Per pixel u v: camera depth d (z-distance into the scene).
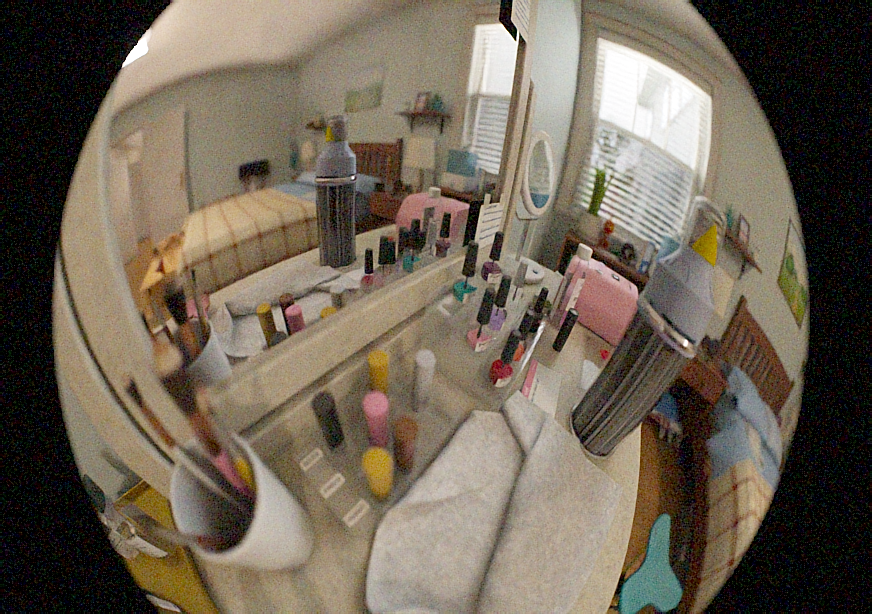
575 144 1.082
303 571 0.109
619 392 0.194
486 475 0.204
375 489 0.148
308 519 0.138
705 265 0.101
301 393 0.205
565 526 0.153
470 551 0.147
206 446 0.078
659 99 0.562
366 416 0.173
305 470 0.167
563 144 1.025
